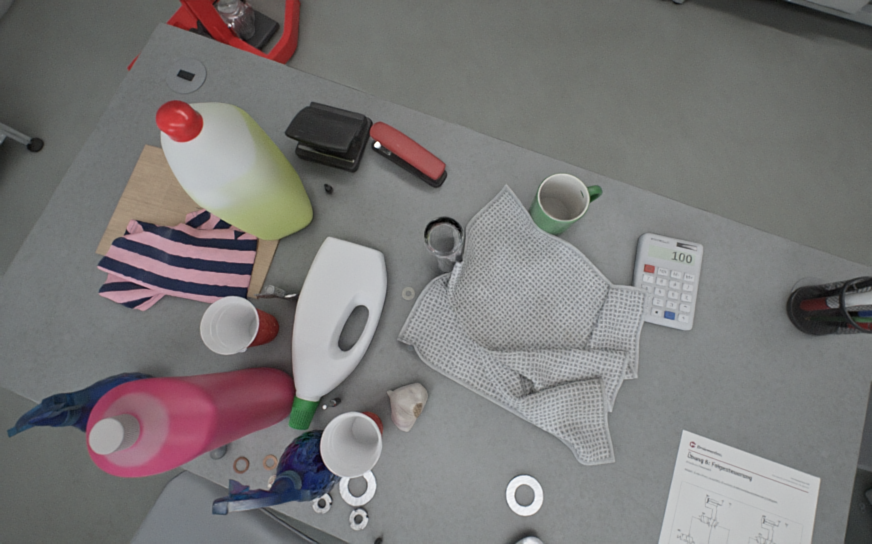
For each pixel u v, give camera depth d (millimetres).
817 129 1520
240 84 756
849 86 1555
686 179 1484
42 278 684
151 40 778
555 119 1539
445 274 651
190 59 766
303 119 670
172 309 671
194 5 1338
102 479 1295
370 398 639
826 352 647
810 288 638
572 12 1635
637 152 1508
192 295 662
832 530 595
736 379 639
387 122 737
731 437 622
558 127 1532
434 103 1558
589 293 666
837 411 628
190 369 651
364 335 620
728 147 1508
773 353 647
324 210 704
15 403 1346
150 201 706
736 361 645
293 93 751
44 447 1317
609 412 631
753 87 1558
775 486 607
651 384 639
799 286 667
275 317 667
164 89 756
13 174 1514
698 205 1463
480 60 1594
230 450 625
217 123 450
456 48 1607
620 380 627
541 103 1553
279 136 734
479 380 640
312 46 1615
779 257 679
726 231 689
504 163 718
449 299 643
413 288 674
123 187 716
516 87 1568
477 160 720
